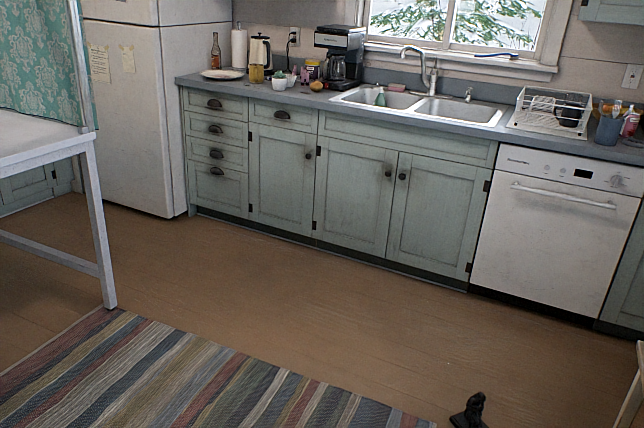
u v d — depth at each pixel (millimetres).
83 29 1836
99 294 2455
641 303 2224
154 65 2728
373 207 2644
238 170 2945
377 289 2637
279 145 2760
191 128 2993
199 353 2109
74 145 1924
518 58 2601
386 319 2408
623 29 2366
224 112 2832
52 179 3310
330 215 2785
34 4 1898
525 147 2177
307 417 1839
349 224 2751
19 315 2275
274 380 1997
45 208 3267
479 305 2559
